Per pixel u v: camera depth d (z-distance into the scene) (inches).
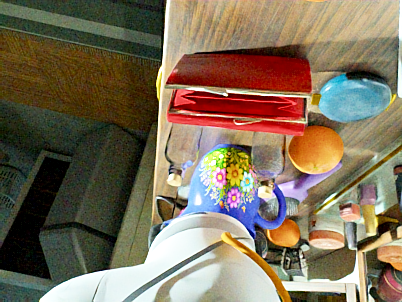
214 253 6.23
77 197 65.94
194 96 11.37
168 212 30.34
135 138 77.35
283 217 18.09
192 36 12.58
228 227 7.88
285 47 12.31
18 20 52.52
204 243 6.69
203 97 11.33
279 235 25.75
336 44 11.84
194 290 5.14
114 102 67.60
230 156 17.48
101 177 67.87
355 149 17.12
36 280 75.60
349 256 30.81
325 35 11.59
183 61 12.52
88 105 70.05
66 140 85.33
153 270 5.95
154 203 28.93
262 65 11.99
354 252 30.15
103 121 74.45
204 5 11.36
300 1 10.67
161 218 31.46
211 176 16.80
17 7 50.31
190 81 11.02
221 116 11.31
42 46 57.03
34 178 86.91
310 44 12.02
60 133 82.65
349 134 16.13
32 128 82.83
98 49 55.43
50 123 79.21
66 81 64.27
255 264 6.34
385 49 11.68
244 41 12.38
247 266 5.92
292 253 32.13
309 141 14.88
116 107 68.99
